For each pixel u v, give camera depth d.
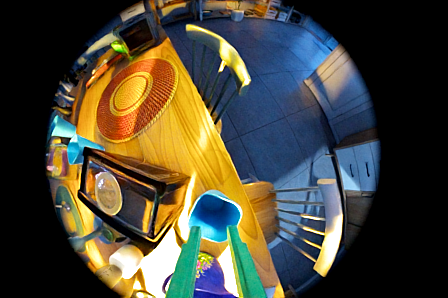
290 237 0.883
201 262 0.158
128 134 0.246
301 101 1.113
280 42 1.322
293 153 1.015
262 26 1.413
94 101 0.270
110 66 0.280
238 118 1.054
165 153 0.246
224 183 0.238
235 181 0.239
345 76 0.568
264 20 1.496
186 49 1.211
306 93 1.139
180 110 0.261
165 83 0.266
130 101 0.259
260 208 0.514
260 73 1.153
